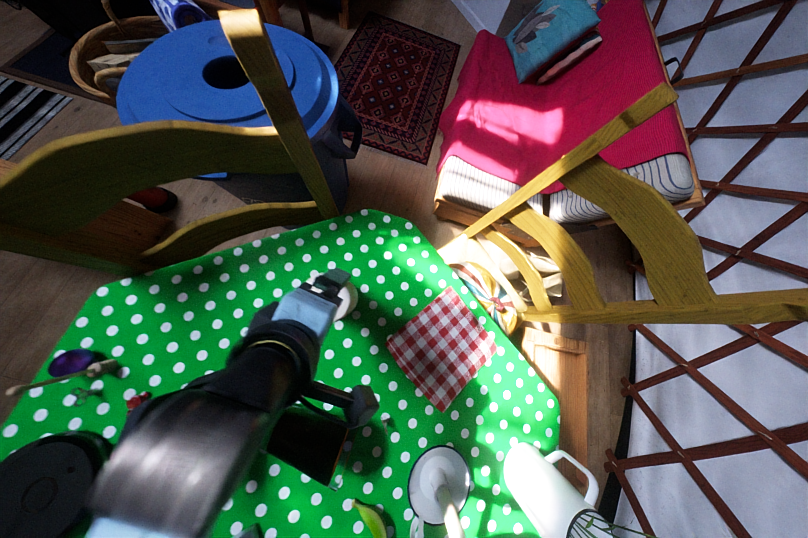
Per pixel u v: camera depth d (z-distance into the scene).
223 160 0.314
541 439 0.426
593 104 1.031
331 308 0.206
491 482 0.388
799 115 0.938
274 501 0.326
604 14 1.159
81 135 0.227
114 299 0.363
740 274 1.022
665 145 0.707
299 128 0.294
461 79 1.485
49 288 0.893
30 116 1.079
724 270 1.056
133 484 0.078
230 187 0.657
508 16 1.811
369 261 0.471
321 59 0.661
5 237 0.240
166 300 0.378
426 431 0.395
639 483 0.971
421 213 1.352
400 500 0.356
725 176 1.133
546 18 1.172
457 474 0.379
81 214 0.281
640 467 0.994
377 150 1.428
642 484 0.962
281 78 0.238
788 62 0.947
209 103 0.509
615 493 1.030
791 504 0.656
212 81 0.735
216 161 0.311
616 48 1.015
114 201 0.291
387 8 1.911
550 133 1.213
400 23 1.864
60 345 0.330
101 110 1.166
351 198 1.295
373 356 0.417
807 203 0.863
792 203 0.921
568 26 1.093
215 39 0.576
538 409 0.443
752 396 0.842
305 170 0.363
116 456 0.079
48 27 1.254
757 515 0.694
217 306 0.392
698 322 0.389
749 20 1.079
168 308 0.375
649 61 0.853
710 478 0.826
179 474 0.081
